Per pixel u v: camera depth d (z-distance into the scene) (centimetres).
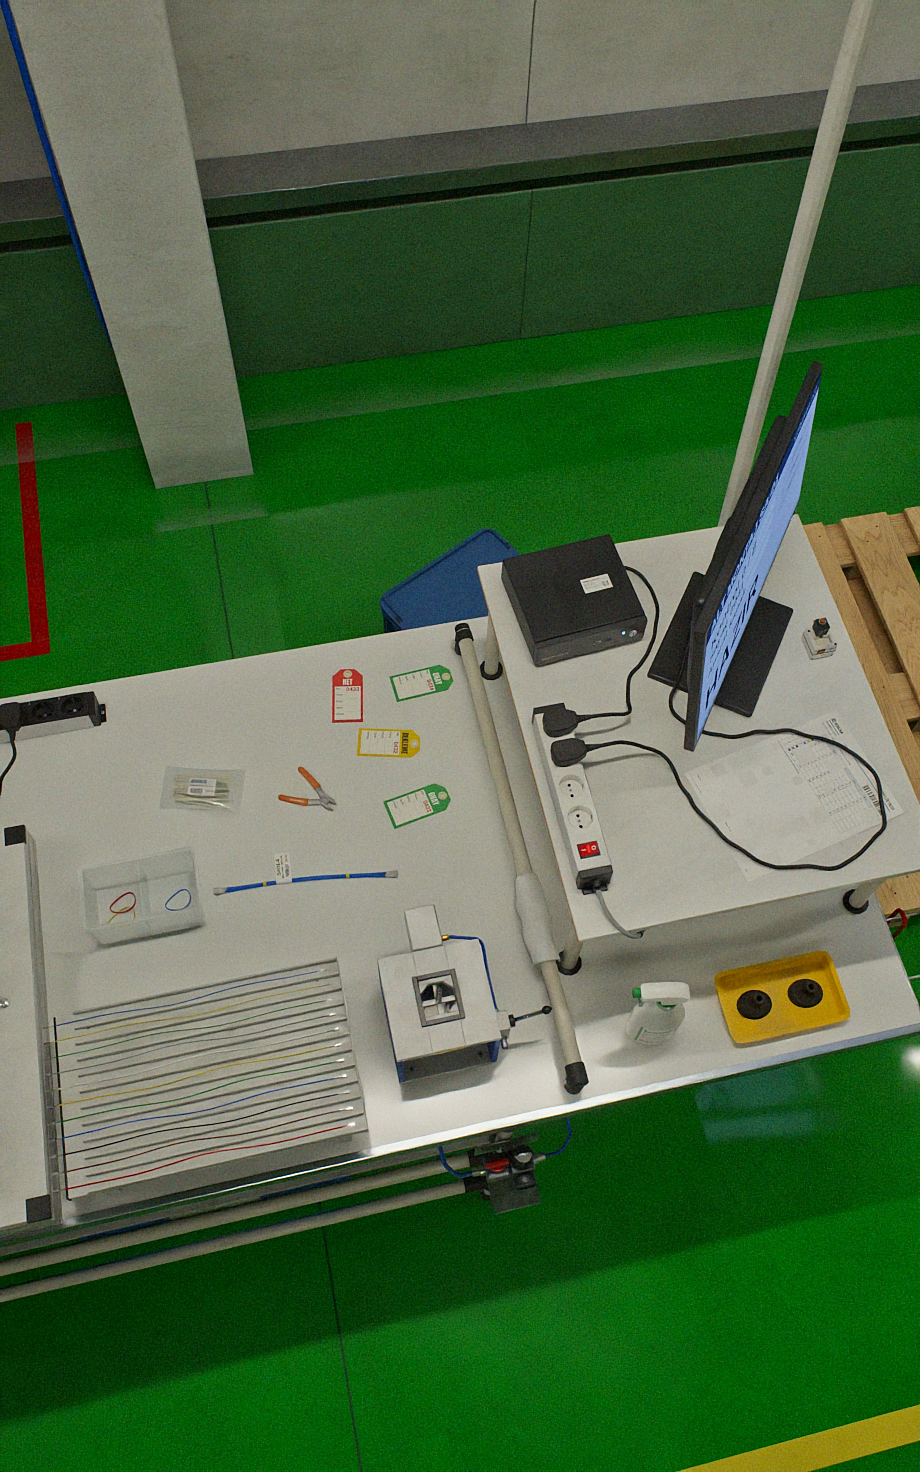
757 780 211.6
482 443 407.1
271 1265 291.3
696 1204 301.8
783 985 228.6
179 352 346.4
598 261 406.0
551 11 340.5
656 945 231.3
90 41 266.3
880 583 371.1
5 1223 197.0
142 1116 203.3
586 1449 277.0
